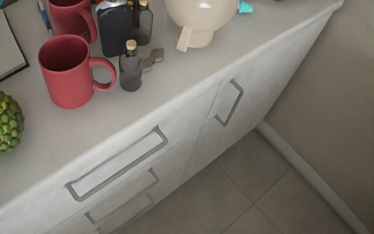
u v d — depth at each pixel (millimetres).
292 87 1268
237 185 1409
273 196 1404
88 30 551
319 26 914
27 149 427
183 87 538
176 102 527
